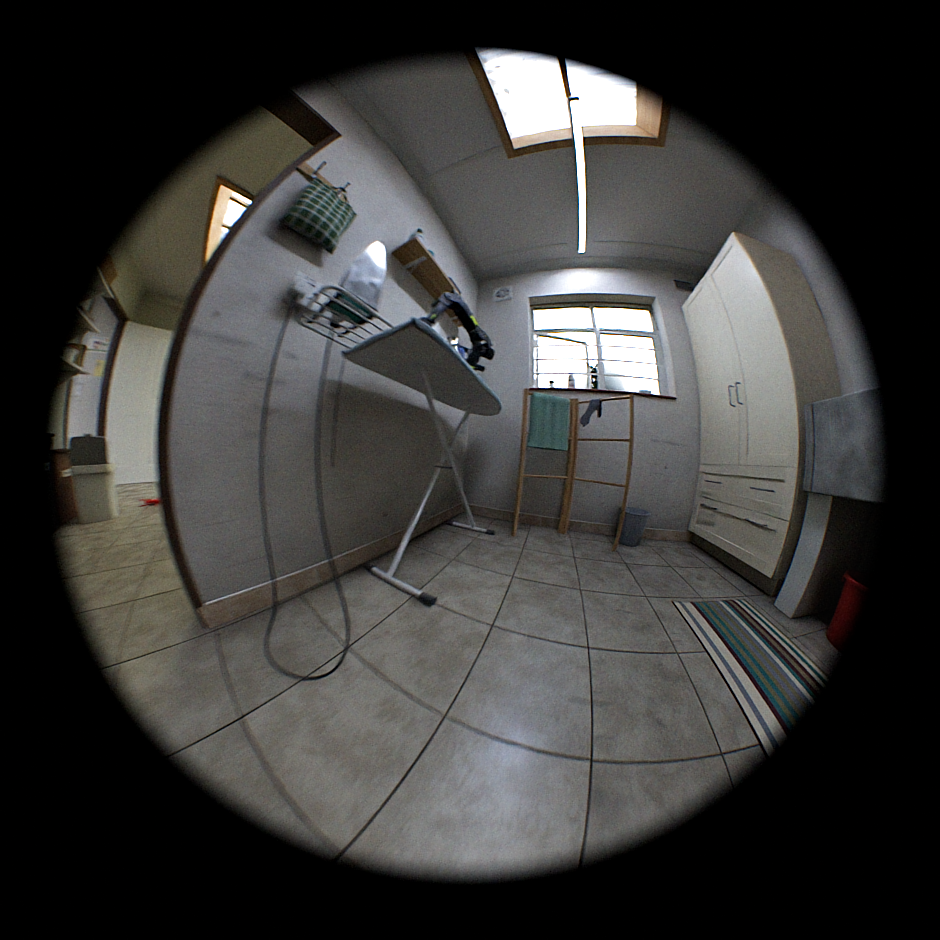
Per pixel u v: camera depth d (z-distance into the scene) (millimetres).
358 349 483
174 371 133
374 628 417
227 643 172
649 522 1058
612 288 1025
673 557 742
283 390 415
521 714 206
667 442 988
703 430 811
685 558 698
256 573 347
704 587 431
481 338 808
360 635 380
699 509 815
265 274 242
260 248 186
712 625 246
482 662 349
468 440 1665
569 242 917
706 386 735
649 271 829
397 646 373
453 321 1234
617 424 1155
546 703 224
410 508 1057
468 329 823
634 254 786
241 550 318
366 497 771
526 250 1104
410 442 1010
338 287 245
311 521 541
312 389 502
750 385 376
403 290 752
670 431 973
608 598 552
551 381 1350
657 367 1066
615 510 1178
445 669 323
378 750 113
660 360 1037
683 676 162
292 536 473
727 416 580
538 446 1163
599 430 1217
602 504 1221
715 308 451
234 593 271
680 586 498
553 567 821
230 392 277
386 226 511
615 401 1149
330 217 259
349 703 190
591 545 1040
